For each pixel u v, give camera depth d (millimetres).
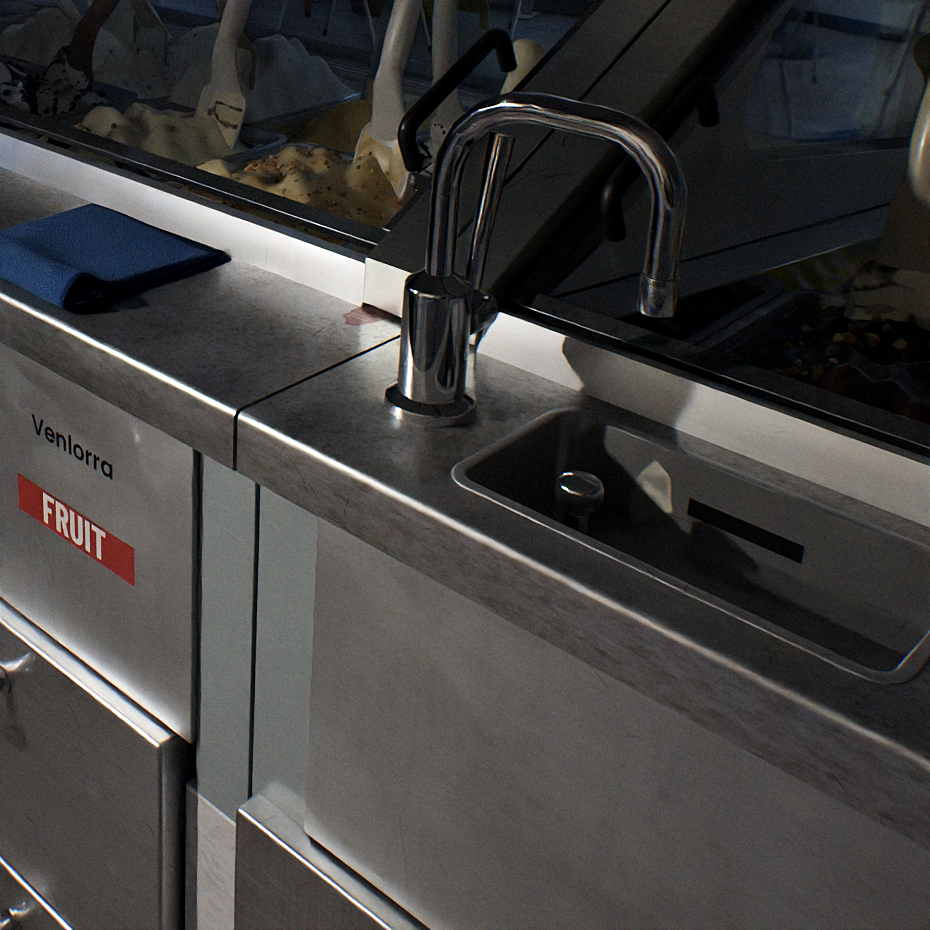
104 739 943
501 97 673
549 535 638
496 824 695
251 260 961
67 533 946
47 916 1073
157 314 879
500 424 739
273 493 777
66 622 976
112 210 1048
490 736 684
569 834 659
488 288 818
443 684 701
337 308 887
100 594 932
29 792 1047
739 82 1040
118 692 943
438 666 701
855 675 543
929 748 504
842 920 557
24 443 963
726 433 714
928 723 517
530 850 681
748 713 551
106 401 874
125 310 886
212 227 992
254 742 845
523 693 661
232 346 833
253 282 929
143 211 1045
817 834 557
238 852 851
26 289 905
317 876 795
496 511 657
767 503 676
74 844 1011
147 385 811
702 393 726
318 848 811
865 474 665
